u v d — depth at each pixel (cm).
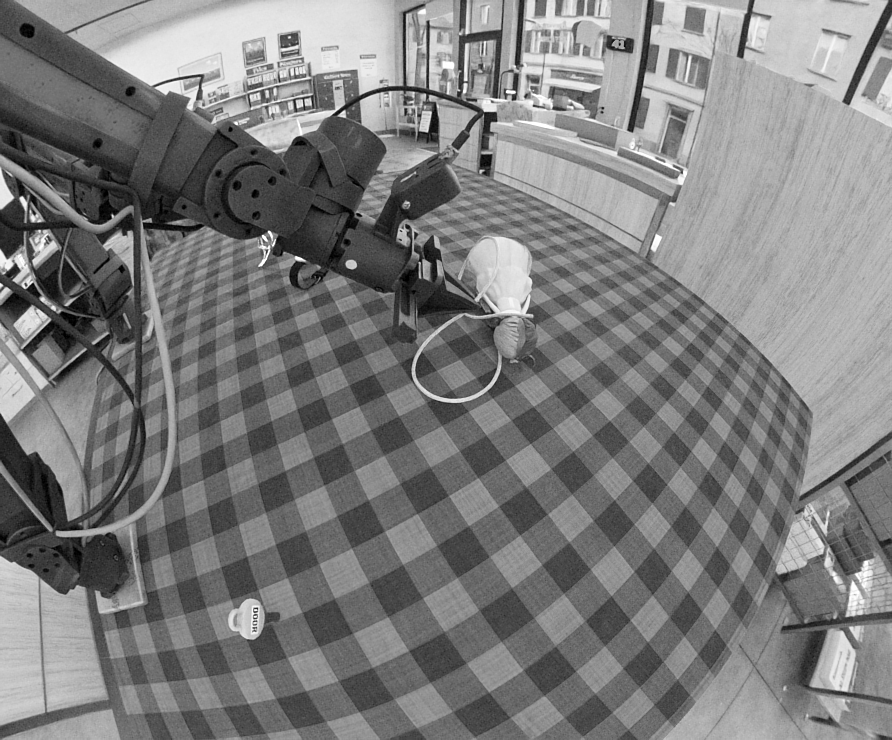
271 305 39.2
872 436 20.8
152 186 9.2
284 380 30.7
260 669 12.9
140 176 8.1
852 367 26.5
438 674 14.5
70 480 73.3
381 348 33.9
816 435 38.9
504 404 29.4
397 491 23.7
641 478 24.1
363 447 26.1
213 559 18.1
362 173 19.9
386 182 76.1
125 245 111.7
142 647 10.1
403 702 12.9
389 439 26.8
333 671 14.0
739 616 13.3
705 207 52.2
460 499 23.4
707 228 54.4
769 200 35.7
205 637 13.4
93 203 13.6
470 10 284.7
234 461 24.2
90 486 19.0
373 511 22.5
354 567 19.5
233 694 10.6
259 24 263.3
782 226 35.5
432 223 56.1
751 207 41.0
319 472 24.4
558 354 34.0
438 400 29.4
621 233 79.6
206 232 60.9
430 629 16.8
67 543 7.8
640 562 19.1
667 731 7.8
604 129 82.1
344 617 16.9
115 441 23.4
